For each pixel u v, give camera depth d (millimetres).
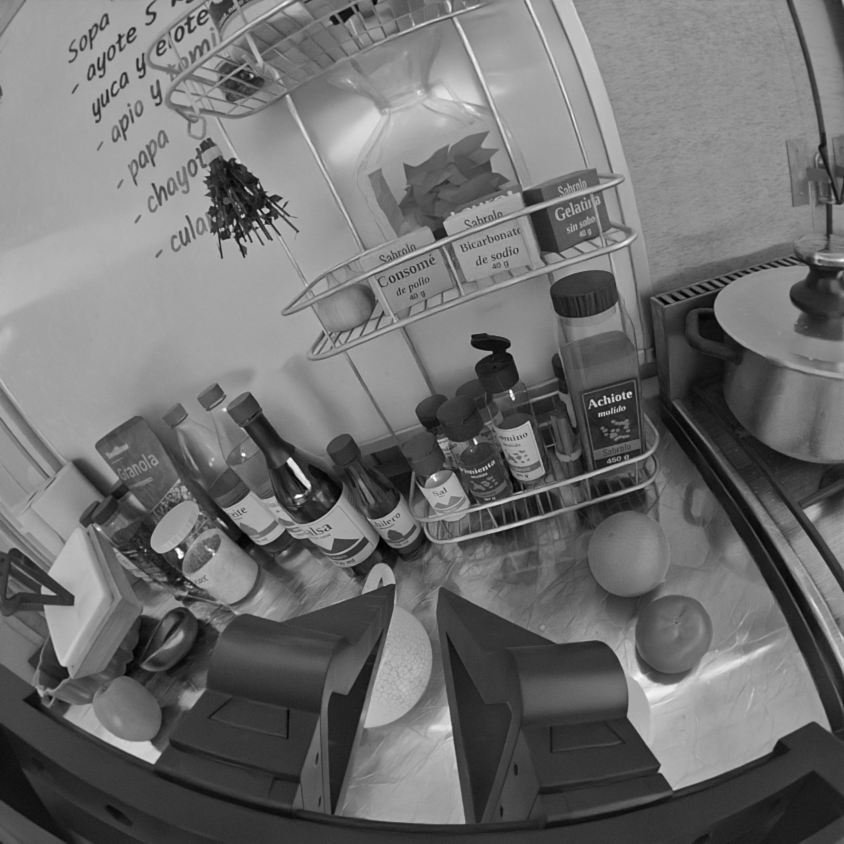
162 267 403
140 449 505
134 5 198
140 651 472
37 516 546
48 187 314
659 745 196
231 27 156
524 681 50
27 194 312
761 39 241
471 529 452
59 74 223
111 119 283
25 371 487
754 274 329
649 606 258
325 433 554
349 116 317
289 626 57
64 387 509
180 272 409
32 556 1009
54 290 405
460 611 96
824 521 238
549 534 400
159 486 528
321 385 506
